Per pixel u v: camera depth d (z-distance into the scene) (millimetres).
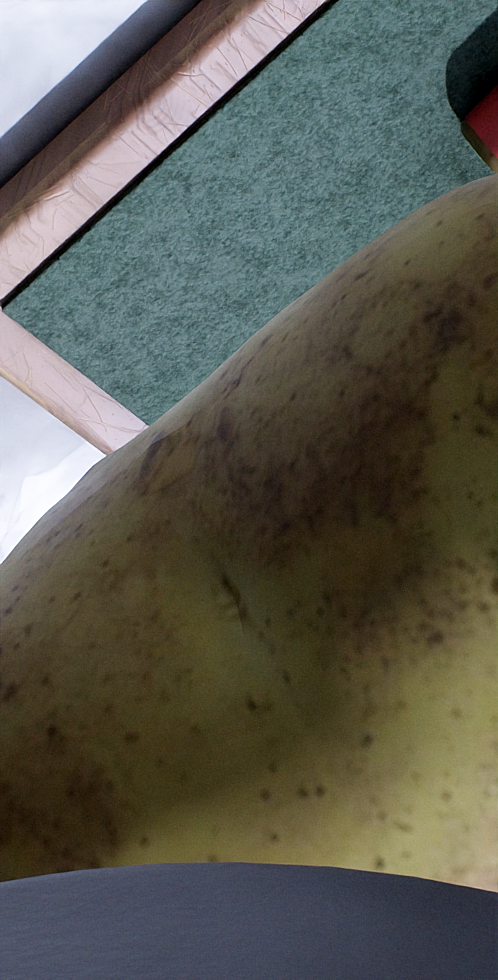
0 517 457
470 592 172
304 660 178
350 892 78
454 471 172
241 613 183
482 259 176
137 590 188
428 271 179
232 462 186
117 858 182
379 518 175
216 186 412
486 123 411
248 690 180
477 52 414
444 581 172
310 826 178
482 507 171
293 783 178
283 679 179
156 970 71
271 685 179
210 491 187
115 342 424
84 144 403
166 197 410
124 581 189
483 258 176
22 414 444
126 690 185
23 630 193
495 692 172
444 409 173
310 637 178
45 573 196
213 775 180
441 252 179
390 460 175
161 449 194
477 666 172
